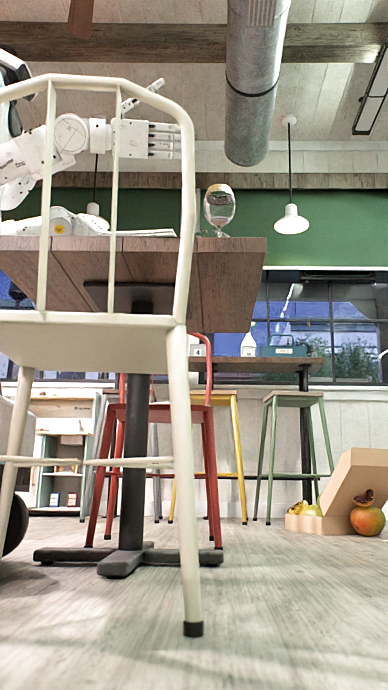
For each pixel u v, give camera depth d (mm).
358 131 4006
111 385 3944
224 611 858
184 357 844
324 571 1296
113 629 742
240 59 2963
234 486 3774
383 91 3613
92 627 752
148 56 3427
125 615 823
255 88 3139
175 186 4280
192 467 791
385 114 4174
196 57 3428
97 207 4027
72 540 1956
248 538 2125
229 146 3760
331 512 2350
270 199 4325
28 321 838
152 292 1450
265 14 2643
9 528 1408
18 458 866
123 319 847
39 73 3816
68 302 1575
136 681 547
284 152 4478
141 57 3436
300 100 4032
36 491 3471
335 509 2346
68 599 936
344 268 4146
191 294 1495
